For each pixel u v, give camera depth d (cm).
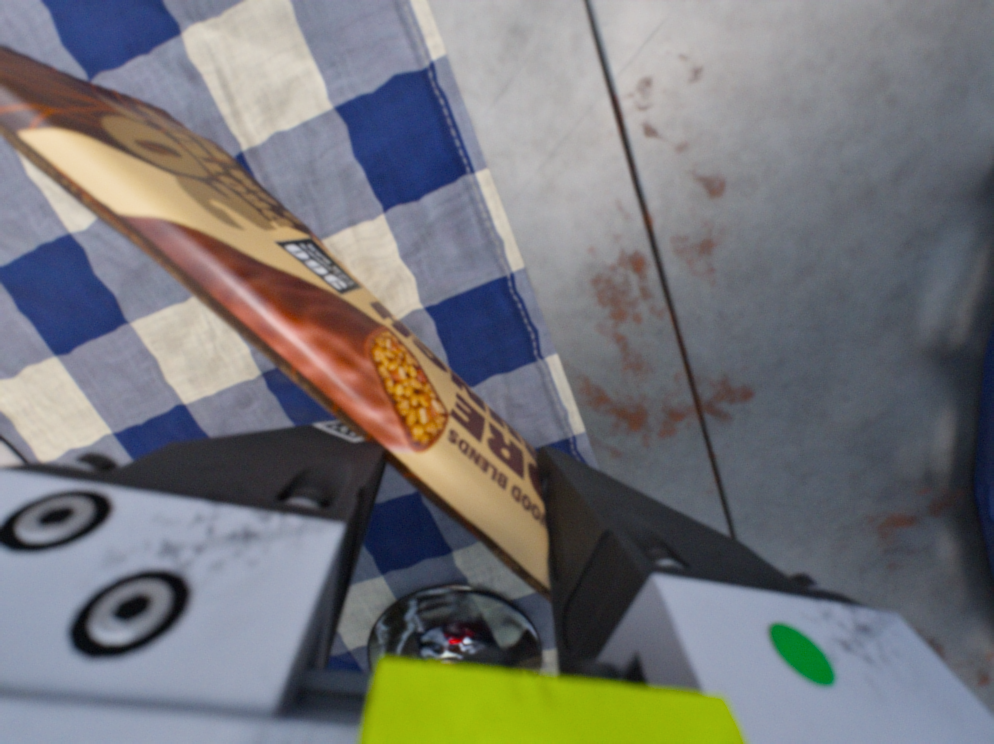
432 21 11.4
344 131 12.2
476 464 9.7
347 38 11.5
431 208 12.9
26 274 13.5
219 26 11.5
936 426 15.3
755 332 14.2
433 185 12.7
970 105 12.2
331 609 5.7
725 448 15.5
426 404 9.8
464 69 11.9
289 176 12.6
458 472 9.1
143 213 7.4
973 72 11.9
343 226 13.0
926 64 11.9
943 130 12.4
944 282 13.7
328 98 12.0
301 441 7.9
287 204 12.8
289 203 12.8
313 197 12.8
